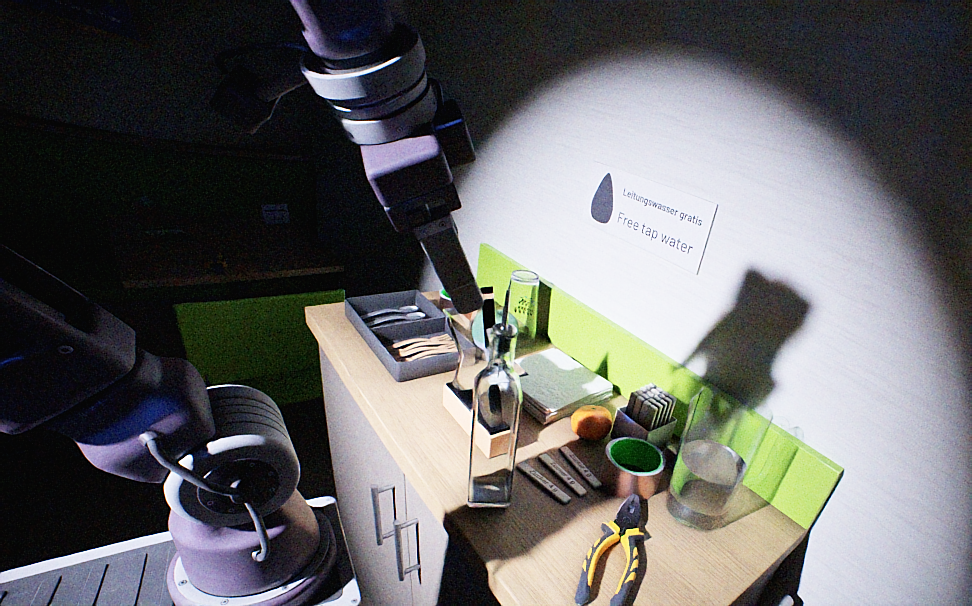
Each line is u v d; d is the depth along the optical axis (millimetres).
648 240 864
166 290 1741
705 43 706
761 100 669
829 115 610
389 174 269
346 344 892
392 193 280
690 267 815
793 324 716
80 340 237
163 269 1302
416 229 308
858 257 629
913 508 642
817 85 610
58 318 230
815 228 661
